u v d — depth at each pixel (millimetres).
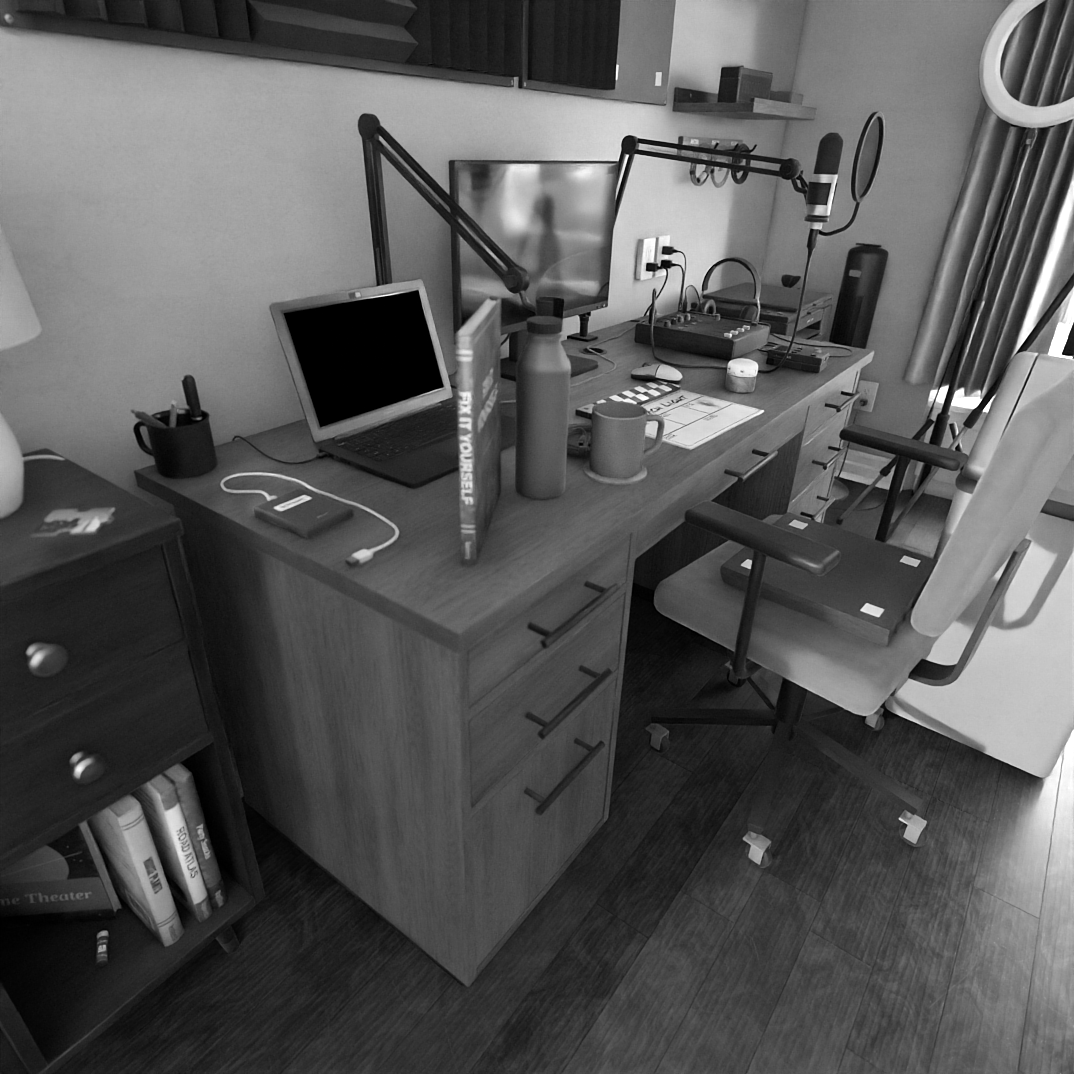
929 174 2489
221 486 1042
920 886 1345
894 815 1488
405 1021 1113
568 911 1280
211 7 963
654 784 1541
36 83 887
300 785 1198
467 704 847
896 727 1717
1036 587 1439
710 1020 1127
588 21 1578
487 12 1366
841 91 2551
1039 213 2285
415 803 981
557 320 951
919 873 1370
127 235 1020
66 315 989
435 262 1501
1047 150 2182
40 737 786
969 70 2324
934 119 2424
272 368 1270
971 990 1180
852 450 2989
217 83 1053
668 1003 1148
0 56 852
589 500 1045
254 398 1260
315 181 1226
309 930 1235
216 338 1171
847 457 3010
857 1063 1080
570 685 1066
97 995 1001
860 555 1382
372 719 965
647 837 1422
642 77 1859
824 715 1594
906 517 2713
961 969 1210
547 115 1636
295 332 1128
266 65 1102
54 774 812
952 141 2417
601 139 1822
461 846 950
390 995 1146
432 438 1212
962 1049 1102
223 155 1092
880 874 1365
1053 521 1380
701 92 2113
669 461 1184
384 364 1262
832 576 1311
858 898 1320
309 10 1103
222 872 1173
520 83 1528
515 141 1580
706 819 1465
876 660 1176
